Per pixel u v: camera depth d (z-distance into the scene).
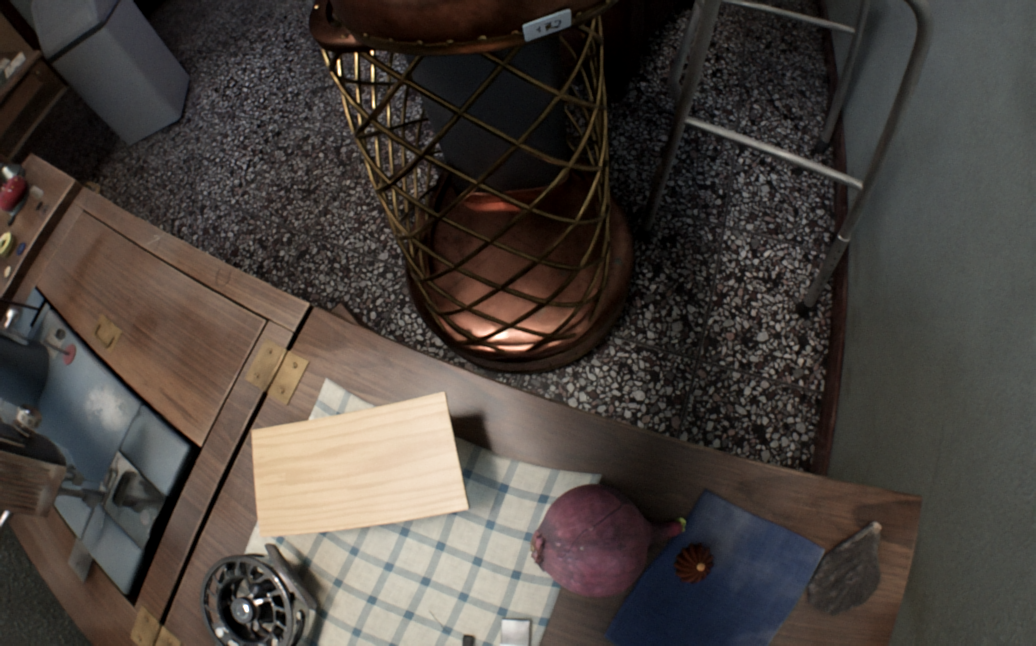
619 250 1.019
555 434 0.327
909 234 0.752
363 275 1.307
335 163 1.559
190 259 0.465
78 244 0.515
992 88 0.514
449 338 0.948
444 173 1.180
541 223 1.078
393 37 0.399
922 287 0.663
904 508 0.244
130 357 0.408
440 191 1.174
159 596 0.274
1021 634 0.179
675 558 0.265
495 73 0.517
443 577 0.280
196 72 2.109
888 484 0.570
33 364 0.386
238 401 0.370
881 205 0.908
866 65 1.115
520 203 0.651
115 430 0.358
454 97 0.839
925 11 0.431
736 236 1.202
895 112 0.563
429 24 0.372
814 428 0.909
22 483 0.211
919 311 0.653
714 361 1.040
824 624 0.216
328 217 1.438
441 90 0.826
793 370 0.990
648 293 1.159
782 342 1.031
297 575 0.270
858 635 0.204
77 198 0.571
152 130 1.860
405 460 0.272
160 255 0.476
